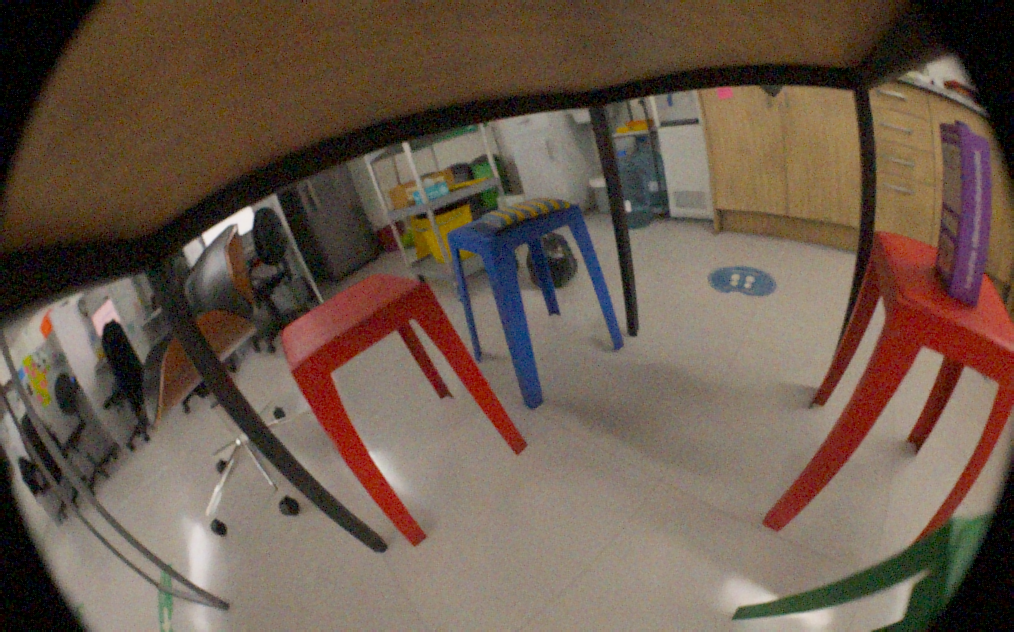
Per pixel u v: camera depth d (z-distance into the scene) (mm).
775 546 331
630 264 857
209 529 615
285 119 206
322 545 578
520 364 785
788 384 599
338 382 1247
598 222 2165
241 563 514
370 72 198
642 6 159
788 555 302
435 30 162
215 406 709
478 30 182
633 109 1901
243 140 192
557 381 906
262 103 151
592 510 545
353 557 546
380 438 887
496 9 150
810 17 95
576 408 796
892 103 355
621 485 572
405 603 442
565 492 599
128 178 93
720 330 861
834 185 822
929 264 147
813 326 708
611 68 398
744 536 379
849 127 618
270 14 68
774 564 305
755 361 707
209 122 124
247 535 604
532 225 717
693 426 628
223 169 224
